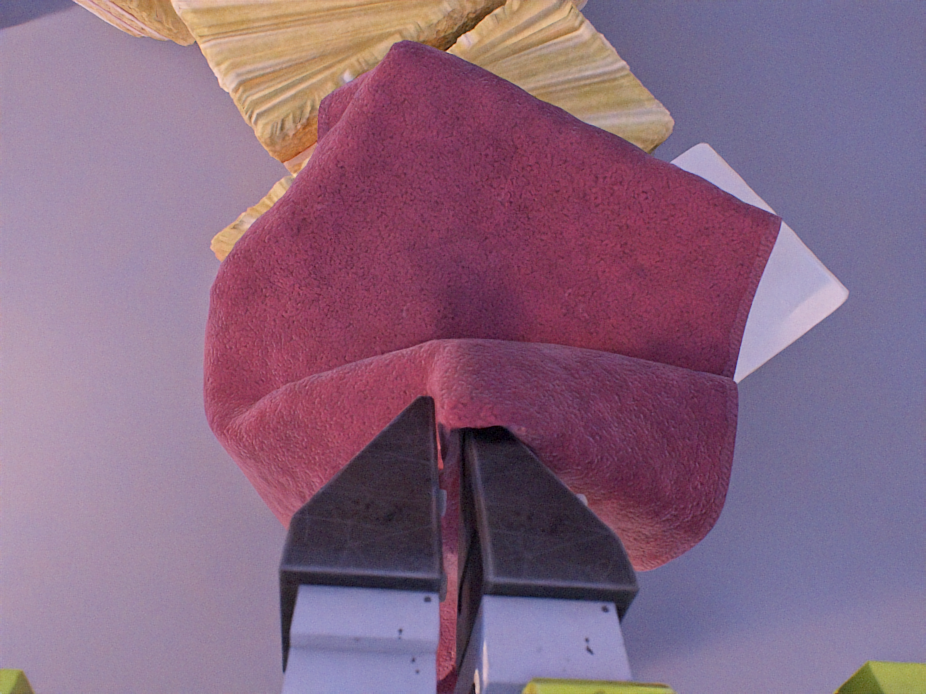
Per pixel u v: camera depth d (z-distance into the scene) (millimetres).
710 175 200
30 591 252
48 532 254
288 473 188
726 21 262
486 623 104
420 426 146
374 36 213
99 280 266
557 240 194
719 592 235
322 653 100
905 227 247
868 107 254
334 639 99
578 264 194
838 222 249
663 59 261
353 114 192
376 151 190
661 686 95
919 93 253
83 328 264
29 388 262
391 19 213
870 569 233
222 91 273
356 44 213
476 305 191
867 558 233
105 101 276
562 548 114
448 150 191
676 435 166
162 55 276
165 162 270
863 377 241
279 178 266
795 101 256
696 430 169
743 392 243
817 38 258
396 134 190
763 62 259
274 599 245
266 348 198
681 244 189
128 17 250
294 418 181
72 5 282
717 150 255
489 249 194
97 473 256
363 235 192
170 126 272
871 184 250
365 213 192
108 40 279
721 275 189
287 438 183
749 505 238
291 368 195
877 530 234
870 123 253
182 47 276
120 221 268
